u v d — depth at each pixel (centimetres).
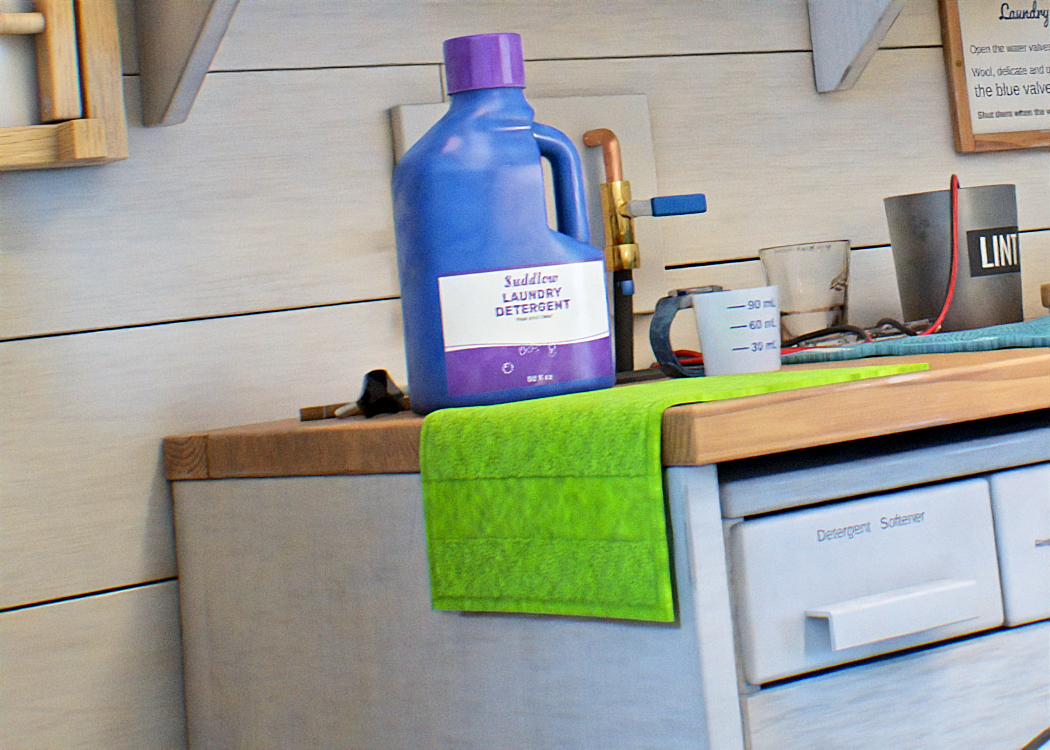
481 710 167.1
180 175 205.9
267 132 211.3
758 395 153.9
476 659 167.6
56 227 198.9
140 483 200.3
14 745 191.6
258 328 208.4
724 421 150.0
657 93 237.3
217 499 195.4
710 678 149.1
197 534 198.0
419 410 180.1
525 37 228.7
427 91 221.4
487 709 166.6
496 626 165.7
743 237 241.2
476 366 178.6
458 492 166.5
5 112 196.3
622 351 223.7
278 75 212.7
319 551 183.4
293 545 186.4
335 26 216.7
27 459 195.1
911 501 164.1
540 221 182.6
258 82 211.4
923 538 164.3
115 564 198.2
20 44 197.9
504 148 182.2
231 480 193.7
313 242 212.4
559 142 187.8
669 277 235.0
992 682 166.7
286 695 187.3
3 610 194.1
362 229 215.5
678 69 239.2
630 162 231.6
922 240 231.4
